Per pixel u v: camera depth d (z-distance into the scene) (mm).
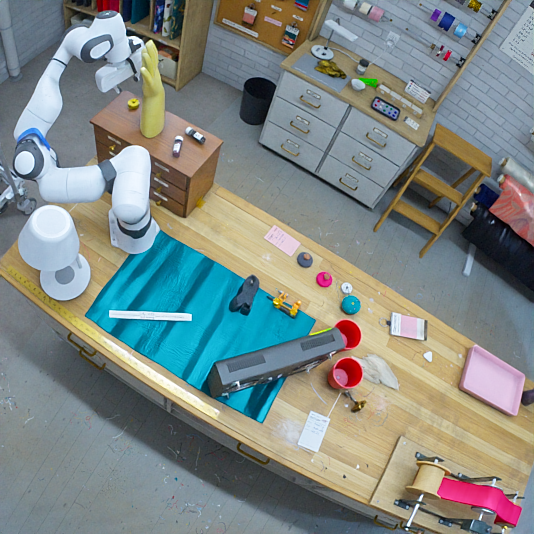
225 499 2021
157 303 1453
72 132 2770
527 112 2193
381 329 1602
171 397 1330
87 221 1521
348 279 1663
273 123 2748
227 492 2041
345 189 2901
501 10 1689
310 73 2315
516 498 1287
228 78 3235
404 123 2316
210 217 1644
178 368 1376
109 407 2095
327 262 1674
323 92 2353
